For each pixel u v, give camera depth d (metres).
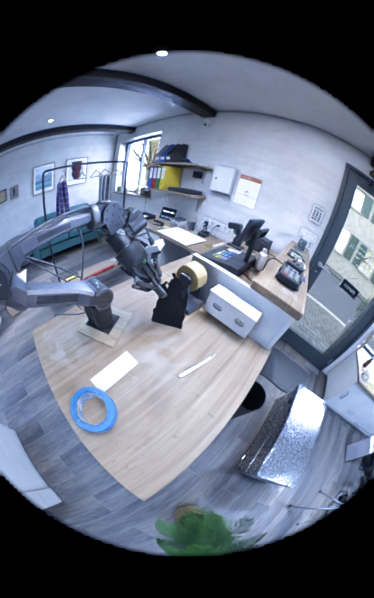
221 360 0.473
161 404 0.347
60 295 0.272
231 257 0.877
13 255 0.134
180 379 0.408
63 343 0.393
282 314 0.436
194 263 0.517
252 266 0.994
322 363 1.449
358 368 0.848
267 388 1.296
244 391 0.404
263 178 1.105
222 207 1.559
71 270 2.018
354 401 0.790
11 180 0.790
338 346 1.236
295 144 0.675
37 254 1.762
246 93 0.347
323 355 1.415
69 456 0.535
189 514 0.293
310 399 0.881
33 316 1.300
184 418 0.330
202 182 1.525
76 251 2.431
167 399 0.360
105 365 0.388
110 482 0.495
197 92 0.471
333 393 1.028
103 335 0.444
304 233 1.118
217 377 0.429
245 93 0.351
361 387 0.724
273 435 0.755
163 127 1.286
